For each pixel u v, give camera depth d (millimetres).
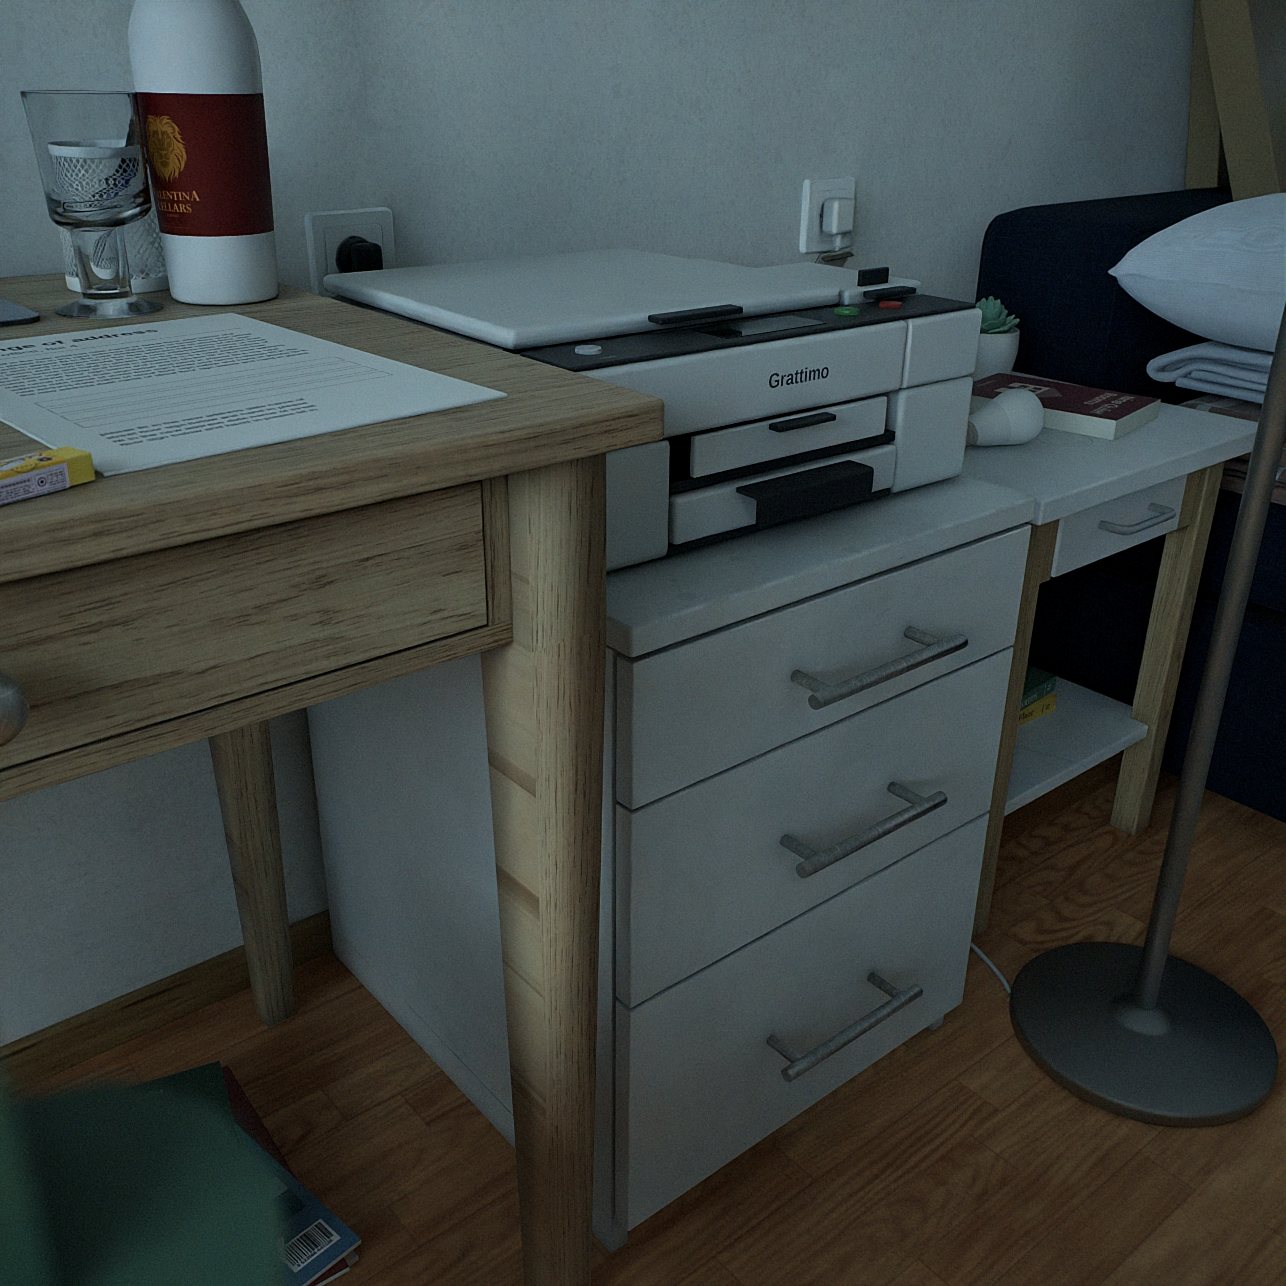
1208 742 1150
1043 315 1650
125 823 1211
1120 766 1801
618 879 897
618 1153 1005
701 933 958
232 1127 76
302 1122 1185
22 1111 76
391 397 641
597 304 932
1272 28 1635
